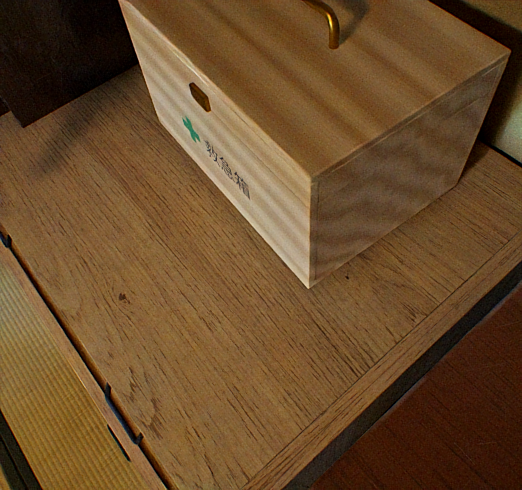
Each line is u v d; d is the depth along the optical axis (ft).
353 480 0.775
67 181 1.820
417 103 1.151
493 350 0.866
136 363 1.431
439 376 0.849
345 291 1.501
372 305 1.471
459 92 1.207
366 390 1.342
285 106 1.180
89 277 1.596
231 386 1.375
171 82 1.526
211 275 1.566
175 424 1.332
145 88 2.059
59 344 2.250
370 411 1.458
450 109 1.242
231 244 1.622
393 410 0.826
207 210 1.703
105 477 4.419
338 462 0.791
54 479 4.440
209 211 1.701
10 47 1.747
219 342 1.445
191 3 1.428
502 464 0.770
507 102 1.637
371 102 1.164
